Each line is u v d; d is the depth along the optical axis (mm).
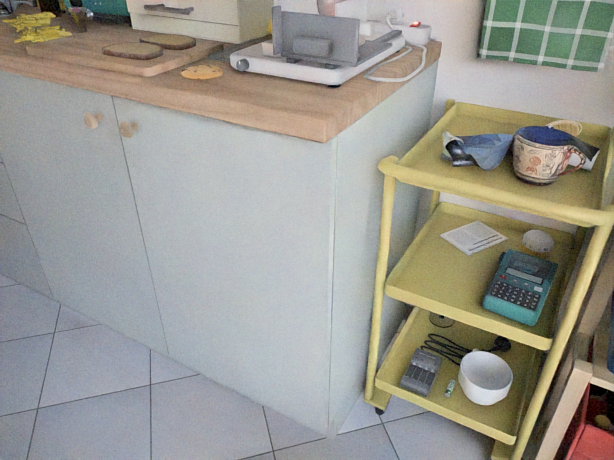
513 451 1111
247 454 1251
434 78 1202
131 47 1002
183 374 1464
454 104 1188
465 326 1411
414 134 1179
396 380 1249
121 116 1007
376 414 1350
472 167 967
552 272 1075
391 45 935
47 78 1027
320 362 1067
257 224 959
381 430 1309
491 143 1057
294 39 827
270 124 796
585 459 1037
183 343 1322
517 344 1353
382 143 994
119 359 1513
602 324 1053
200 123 906
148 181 1064
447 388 1214
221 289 1120
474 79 1187
